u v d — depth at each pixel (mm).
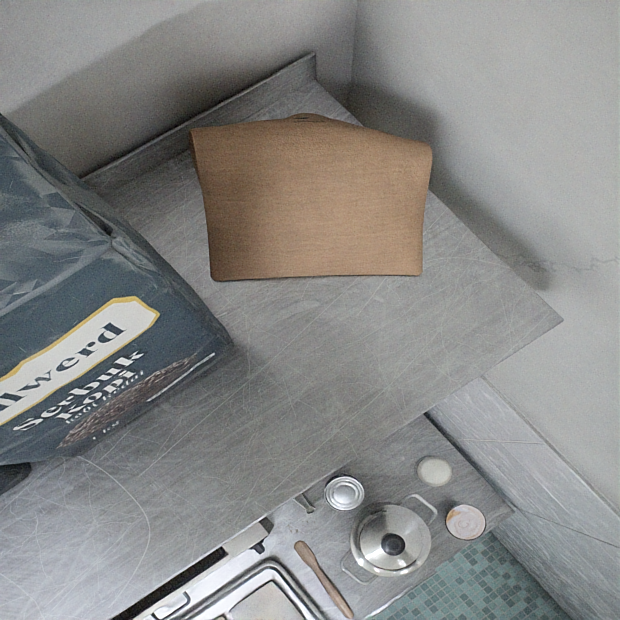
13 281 170
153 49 335
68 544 369
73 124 352
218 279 407
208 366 390
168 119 399
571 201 370
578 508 873
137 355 263
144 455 382
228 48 370
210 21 341
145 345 260
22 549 369
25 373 209
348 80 489
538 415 728
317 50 427
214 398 391
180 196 425
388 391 392
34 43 288
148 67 345
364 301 406
